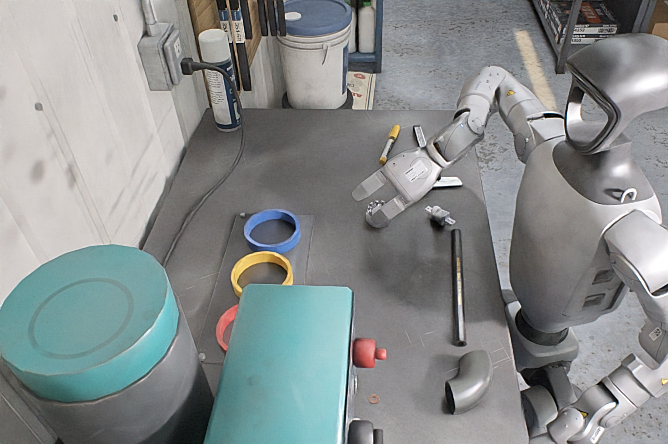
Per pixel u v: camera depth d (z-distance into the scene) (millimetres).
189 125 1411
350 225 1126
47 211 817
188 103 1400
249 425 502
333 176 1243
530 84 3183
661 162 2626
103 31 967
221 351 906
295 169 1266
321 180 1234
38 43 786
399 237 1097
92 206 950
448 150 936
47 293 491
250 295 612
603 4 3404
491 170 2625
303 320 585
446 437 799
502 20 3810
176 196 1211
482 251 1062
